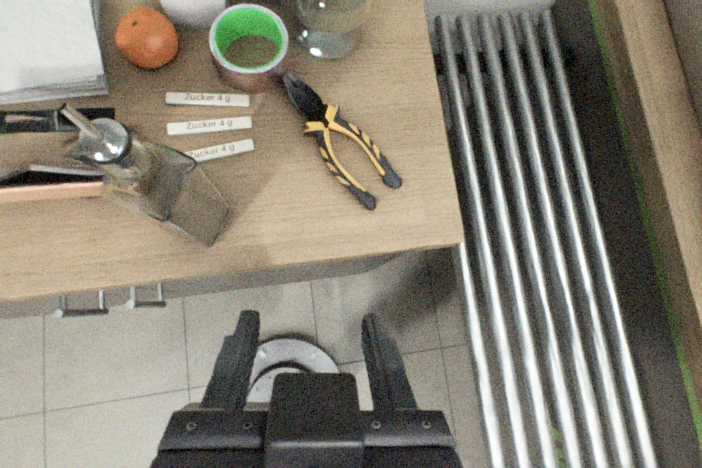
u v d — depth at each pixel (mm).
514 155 698
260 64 555
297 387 157
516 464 617
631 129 646
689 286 579
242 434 162
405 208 544
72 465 1226
